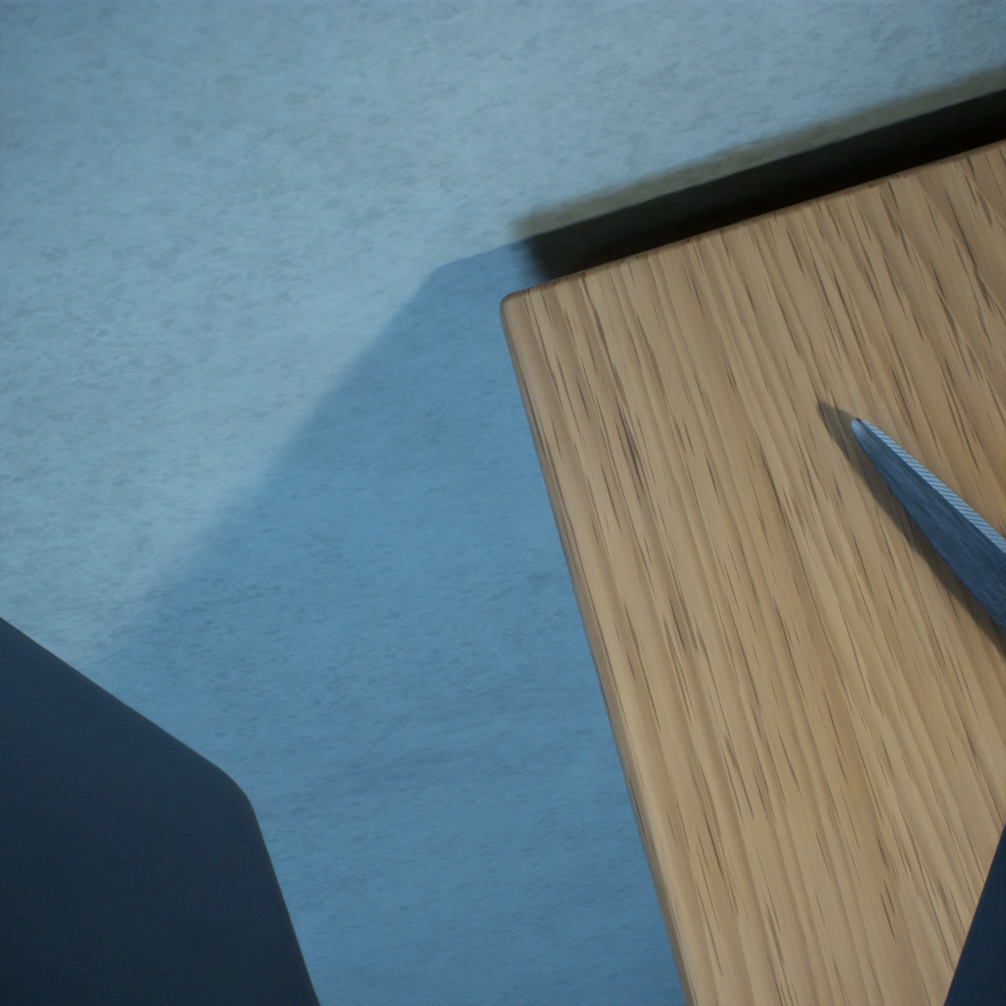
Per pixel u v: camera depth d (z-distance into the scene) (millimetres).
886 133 576
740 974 481
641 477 531
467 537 692
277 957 96
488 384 629
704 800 498
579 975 1013
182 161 530
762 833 492
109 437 612
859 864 486
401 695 765
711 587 517
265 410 617
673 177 573
